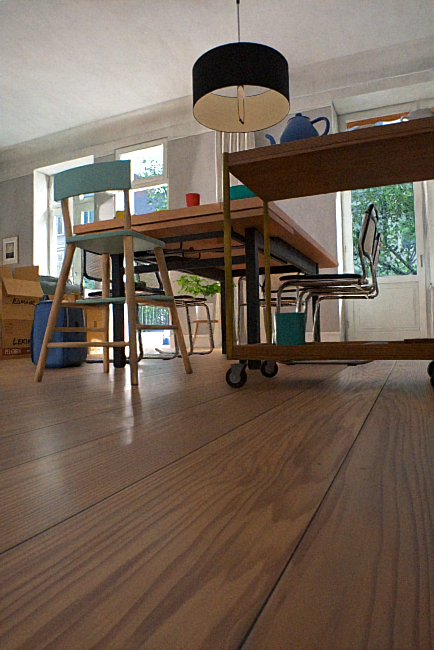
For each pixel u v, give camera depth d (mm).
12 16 4238
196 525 385
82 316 2653
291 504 428
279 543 347
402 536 350
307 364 2324
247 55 2828
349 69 5248
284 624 246
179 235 2247
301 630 240
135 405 1071
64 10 4202
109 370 2202
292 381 1527
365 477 500
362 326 5669
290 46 4880
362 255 2148
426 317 5342
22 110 6125
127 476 525
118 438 725
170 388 1403
